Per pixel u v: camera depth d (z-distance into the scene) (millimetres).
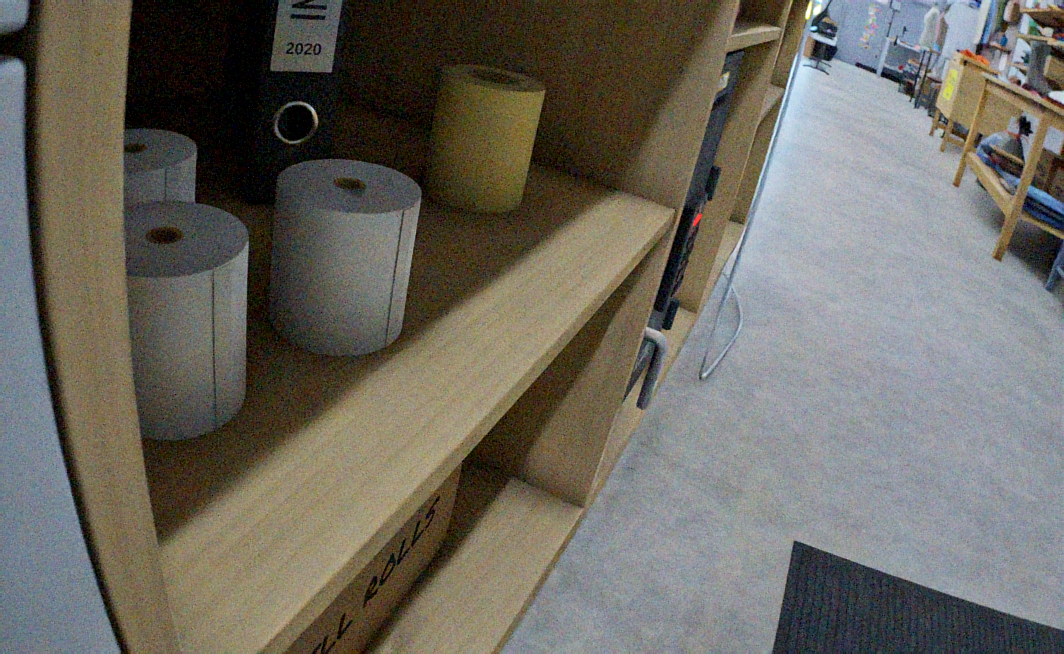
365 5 754
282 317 382
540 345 436
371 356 391
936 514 1177
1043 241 3550
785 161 3290
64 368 110
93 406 119
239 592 242
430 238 533
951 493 1241
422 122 779
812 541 1071
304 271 362
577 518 864
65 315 107
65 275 104
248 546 262
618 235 612
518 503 866
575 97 701
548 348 437
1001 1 5758
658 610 906
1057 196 3123
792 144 3697
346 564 270
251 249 466
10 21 76
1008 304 2329
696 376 1442
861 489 1211
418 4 729
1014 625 929
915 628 918
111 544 134
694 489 1139
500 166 578
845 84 7849
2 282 91
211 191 532
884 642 890
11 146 85
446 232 548
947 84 5569
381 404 358
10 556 105
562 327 460
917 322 1949
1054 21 4009
